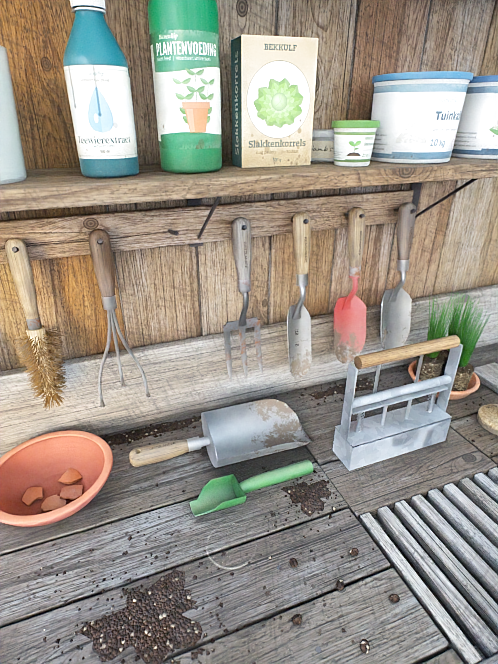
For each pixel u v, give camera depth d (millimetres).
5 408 735
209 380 864
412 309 983
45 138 614
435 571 582
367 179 586
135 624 519
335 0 671
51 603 545
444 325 912
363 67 733
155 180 501
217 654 492
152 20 491
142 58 614
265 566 588
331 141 668
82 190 466
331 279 907
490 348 1128
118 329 705
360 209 771
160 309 792
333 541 621
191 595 553
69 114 612
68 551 610
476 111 689
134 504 683
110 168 511
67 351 764
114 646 498
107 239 636
